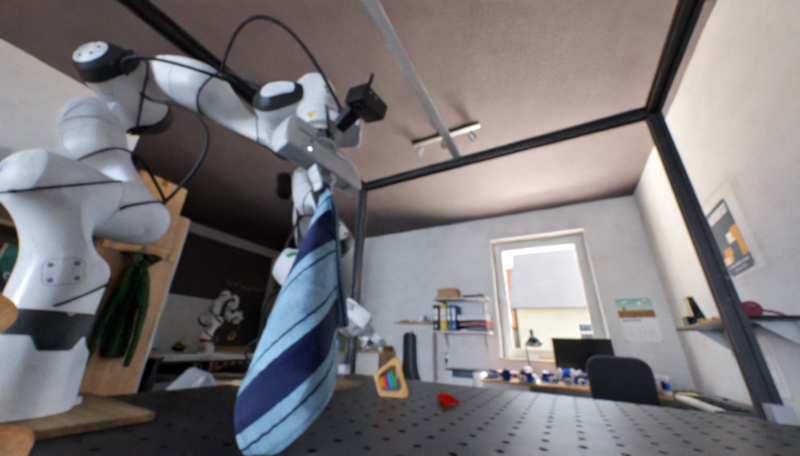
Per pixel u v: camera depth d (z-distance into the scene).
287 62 1.950
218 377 2.541
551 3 1.551
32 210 0.440
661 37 1.692
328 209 0.512
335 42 1.805
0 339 0.404
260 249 5.829
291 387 0.361
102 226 0.524
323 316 0.425
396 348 4.174
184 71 0.648
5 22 1.777
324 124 0.581
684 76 1.912
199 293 4.701
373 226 4.629
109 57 0.610
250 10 1.650
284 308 0.407
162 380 3.134
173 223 2.605
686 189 0.910
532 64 1.887
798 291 1.320
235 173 3.306
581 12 1.586
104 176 0.523
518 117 2.323
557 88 2.051
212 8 1.649
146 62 0.657
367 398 0.730
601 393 2.044
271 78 2.076
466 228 4.272
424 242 4.544
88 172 0.494
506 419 0.575
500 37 1.732
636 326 2.967
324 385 0.388
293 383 0.363
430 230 4.564
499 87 2.064
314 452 0.361
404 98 2.193
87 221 0.485
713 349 2.174
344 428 0.466
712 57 1.610
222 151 2.922
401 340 4.178
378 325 4.446
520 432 0.489
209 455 0.337
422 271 4.388
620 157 2.740
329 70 1.994
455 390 0.926
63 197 0.458
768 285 1.498
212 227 4.989
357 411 0.585
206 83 0.662
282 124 0.505
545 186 3.280
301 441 0.398
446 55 1.854
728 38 1.467
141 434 0.396
